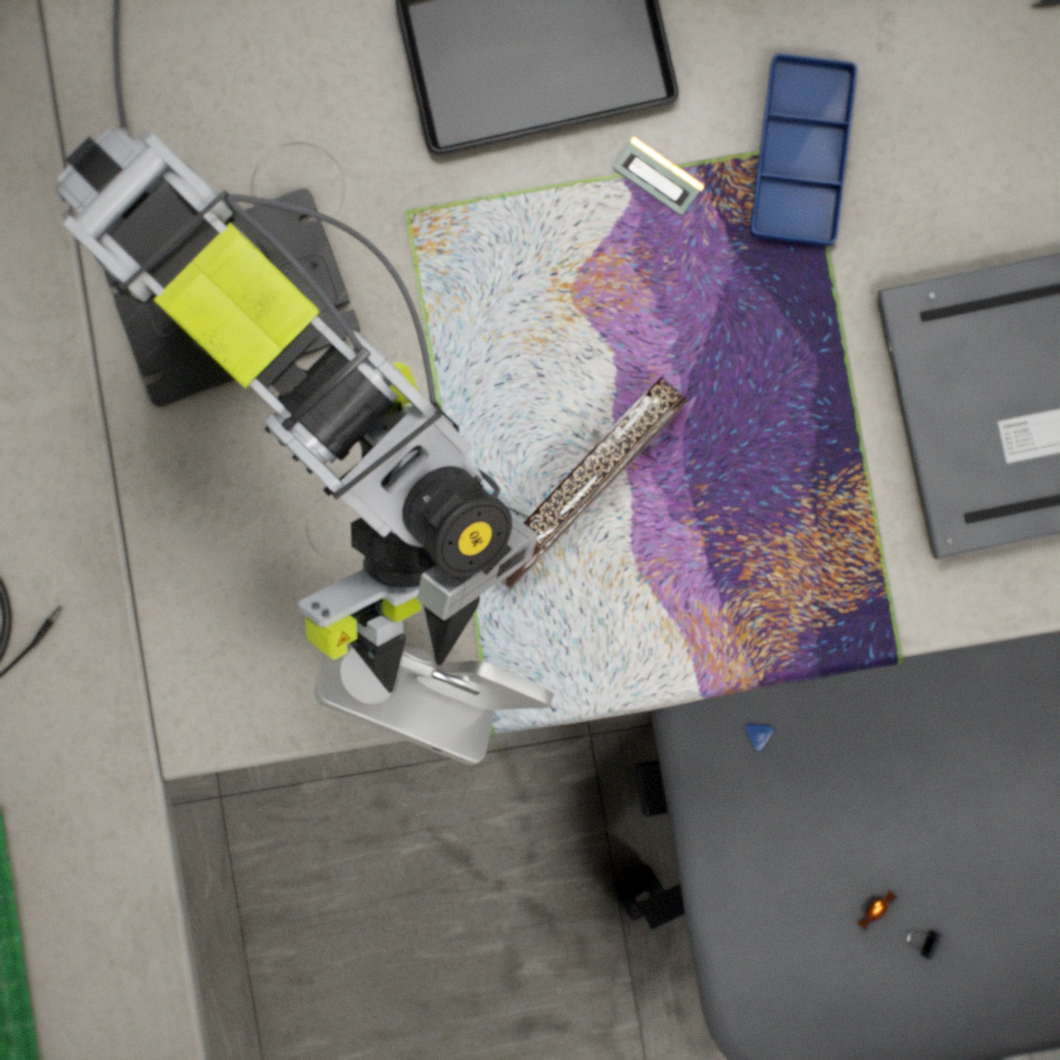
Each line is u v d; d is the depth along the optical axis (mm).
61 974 1532
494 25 1561
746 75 1557
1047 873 1800
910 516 1537
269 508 1547
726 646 1533
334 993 2261
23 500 1551
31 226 1562
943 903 1802
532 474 1544
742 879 1803
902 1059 1793
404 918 2263
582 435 1543
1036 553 1534
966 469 1516
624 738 2269
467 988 2258
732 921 1802
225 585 1545
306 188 1559
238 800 2274
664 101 1539
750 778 1807
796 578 1535
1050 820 1802
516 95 1558
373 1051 2256
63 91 1567
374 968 2261
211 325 1158
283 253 1148
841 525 1536
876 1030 1794
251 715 1539
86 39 1569
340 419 1163
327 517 1546
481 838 2266
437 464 1196
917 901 1802
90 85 1567
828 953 1799
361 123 1561
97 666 1544
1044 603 1531
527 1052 2253
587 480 1499
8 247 1562
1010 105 1552
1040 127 1550
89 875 1535
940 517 1515
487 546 1193
